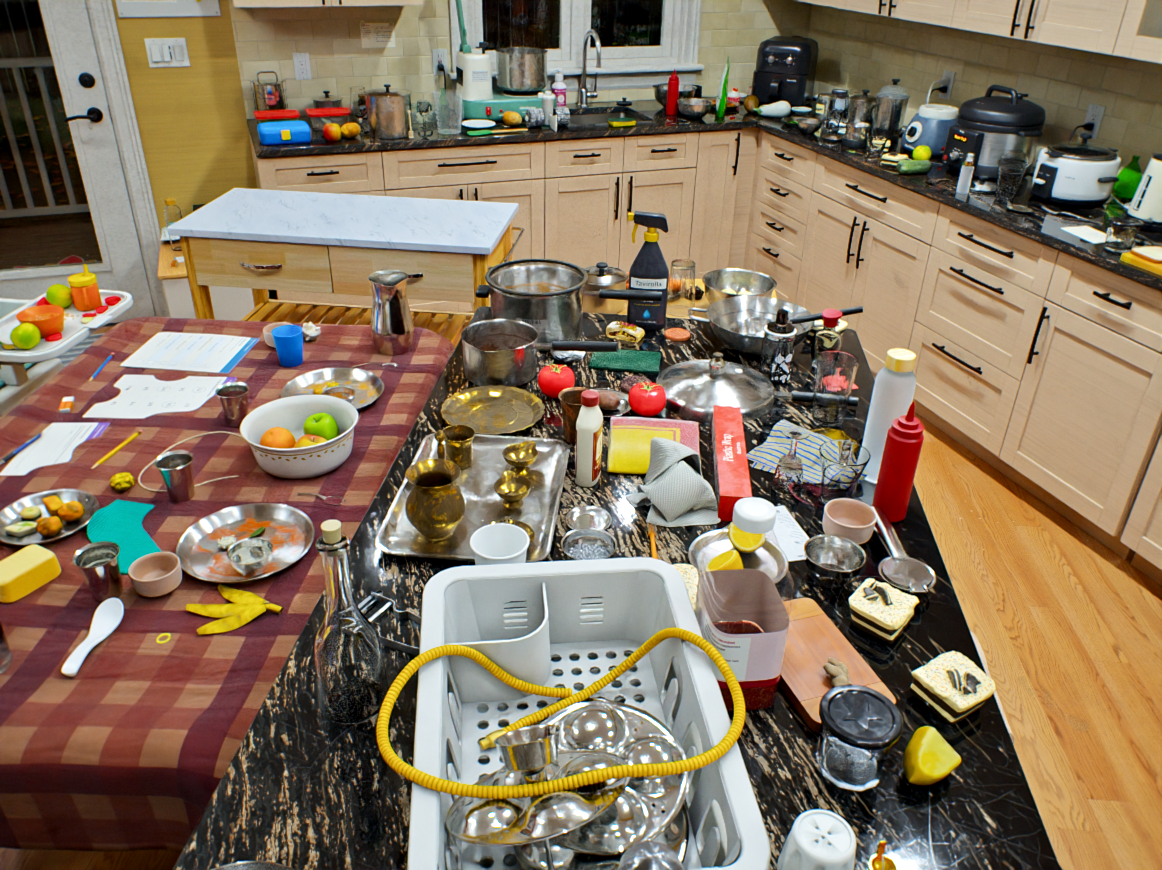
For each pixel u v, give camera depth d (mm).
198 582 1597
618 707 1055
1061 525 3108
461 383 1916
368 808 1015
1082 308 2836
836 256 3985
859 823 1010
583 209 4296
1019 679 2478
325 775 1052
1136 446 2733
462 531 1460
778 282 4454
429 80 4356
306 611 1526
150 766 1259
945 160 3526
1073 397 2929
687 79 4783
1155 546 2726
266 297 3477
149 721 1304
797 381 1954
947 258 3347
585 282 2046
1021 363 3098
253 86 4111
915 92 4216
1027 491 3287
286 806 1015
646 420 1764
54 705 1341
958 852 981
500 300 2028
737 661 1097
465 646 1083
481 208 3134
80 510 1732
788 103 4361
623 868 567
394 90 3847
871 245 3742
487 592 1180
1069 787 2174
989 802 1037
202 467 1919
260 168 3718
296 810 1011
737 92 4680
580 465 1562
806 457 1662
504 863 955
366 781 1046
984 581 2839
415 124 4132
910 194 3477
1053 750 2270
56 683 1386
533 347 1895
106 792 1276
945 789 1051
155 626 1499
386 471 1909
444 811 896
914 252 3506
